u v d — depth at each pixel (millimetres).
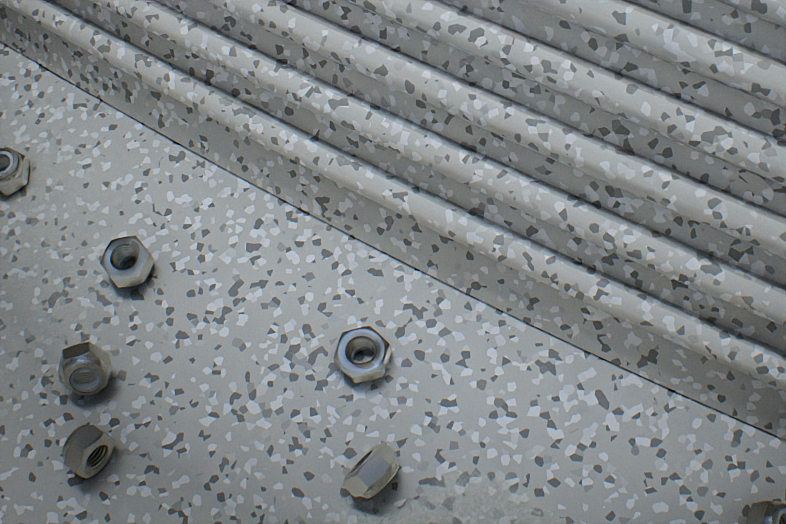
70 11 418
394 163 366
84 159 408
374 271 376
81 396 345
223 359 355
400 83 347
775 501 305
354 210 380
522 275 355
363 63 351
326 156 372
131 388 348
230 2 369
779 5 284
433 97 343
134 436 336
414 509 321
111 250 370
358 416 341
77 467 314
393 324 363
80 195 398
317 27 358
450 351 356
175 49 397
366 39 354
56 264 379
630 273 337
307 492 325
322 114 365
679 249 322
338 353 346
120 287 373
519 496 322
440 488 325
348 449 334
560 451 332
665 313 330
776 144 299
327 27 357
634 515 317
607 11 308
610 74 317
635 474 325
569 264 342
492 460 331
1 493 322
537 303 356
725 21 300
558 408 341
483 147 348
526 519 317
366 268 377
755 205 310
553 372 349
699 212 312
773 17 287
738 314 324
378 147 367
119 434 337
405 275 374
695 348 327
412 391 347
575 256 344
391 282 373
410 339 359
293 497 324
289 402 345
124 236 386
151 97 411
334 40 355
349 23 357
